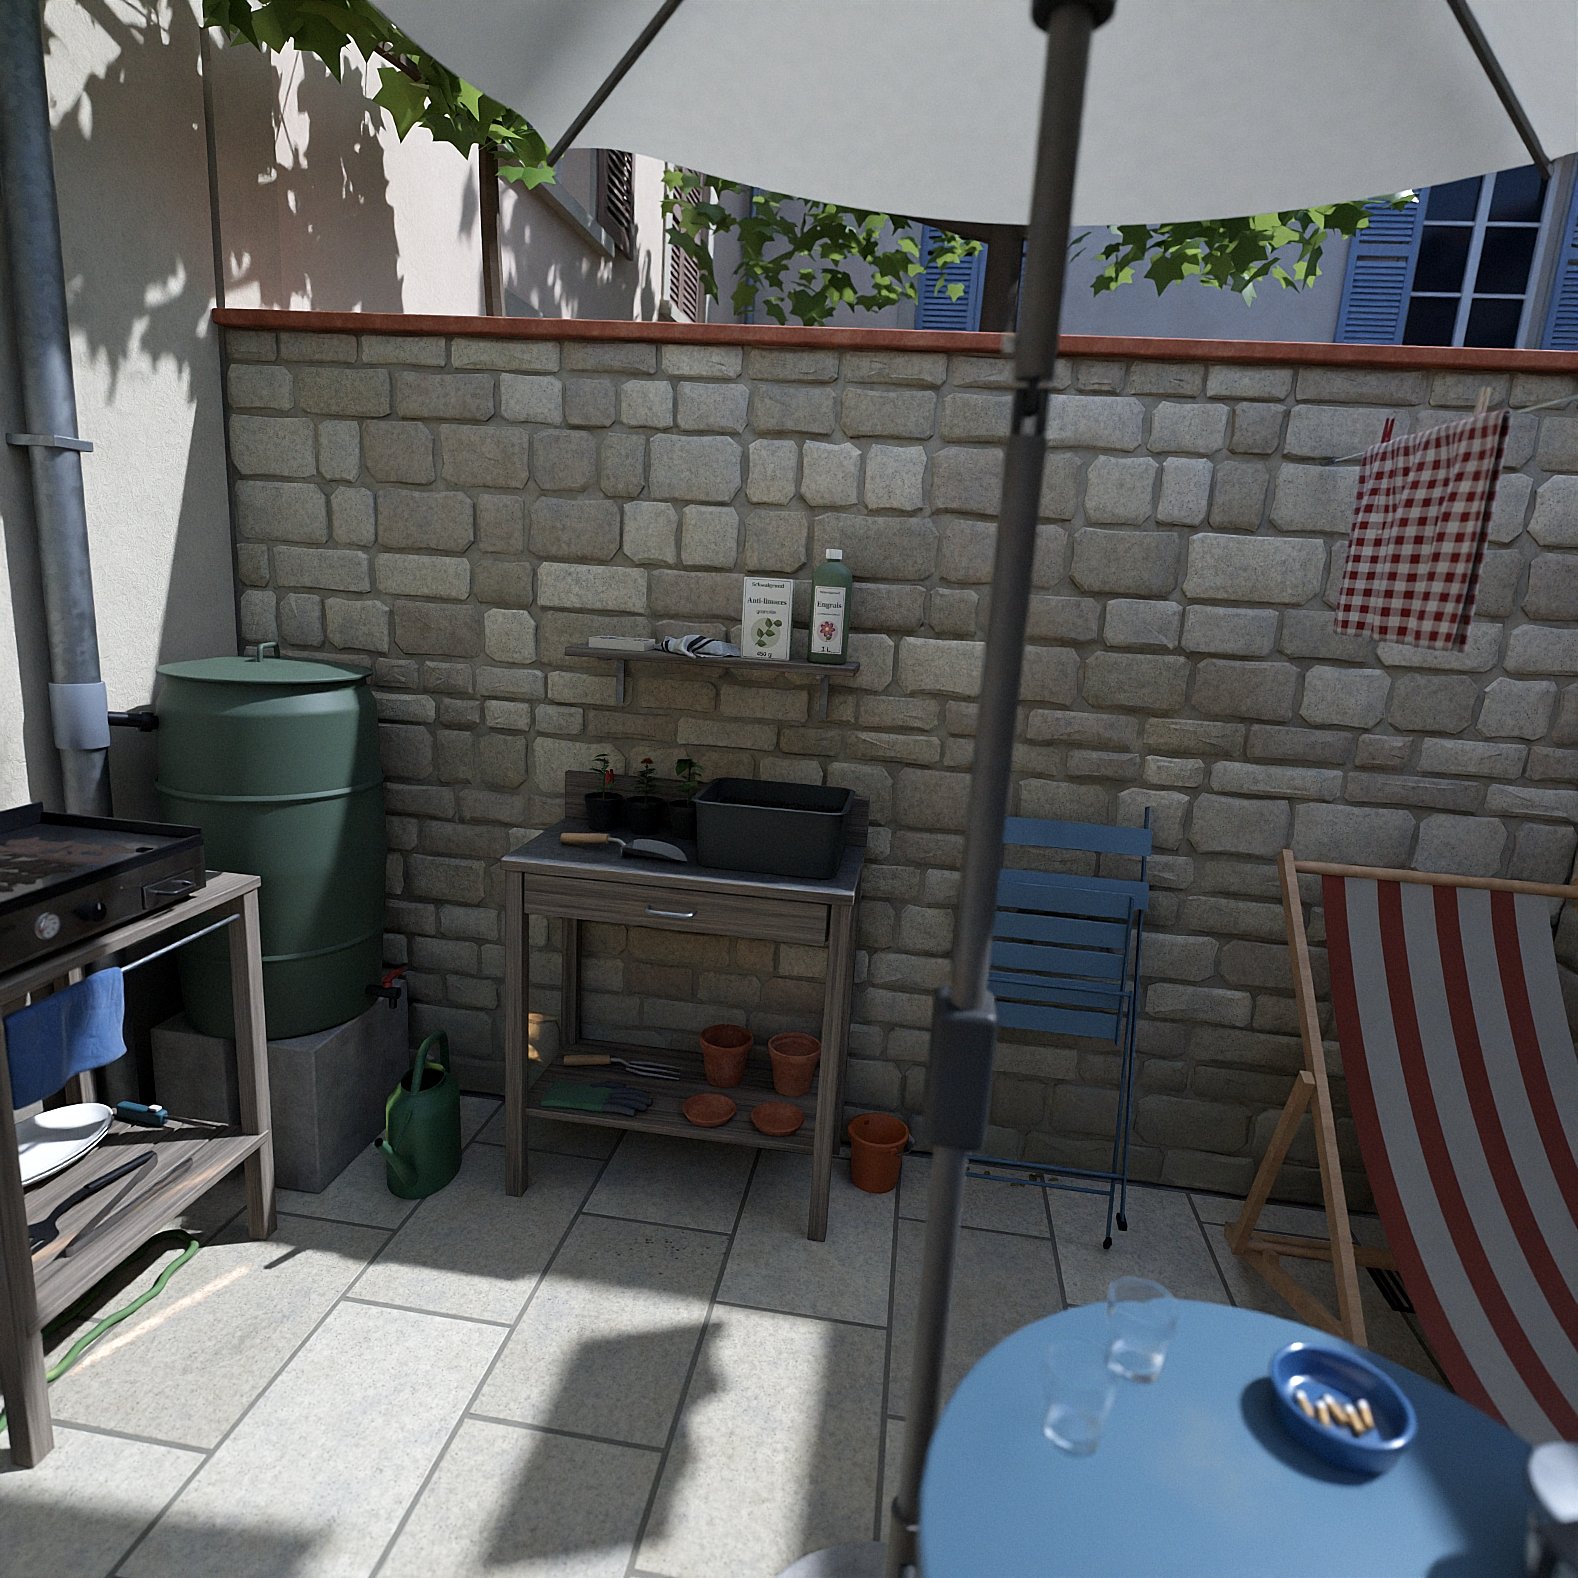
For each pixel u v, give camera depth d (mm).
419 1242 2096
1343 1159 2378
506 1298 1953
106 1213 1751
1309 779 2209
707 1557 1466
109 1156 1918
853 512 2239
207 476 2347
